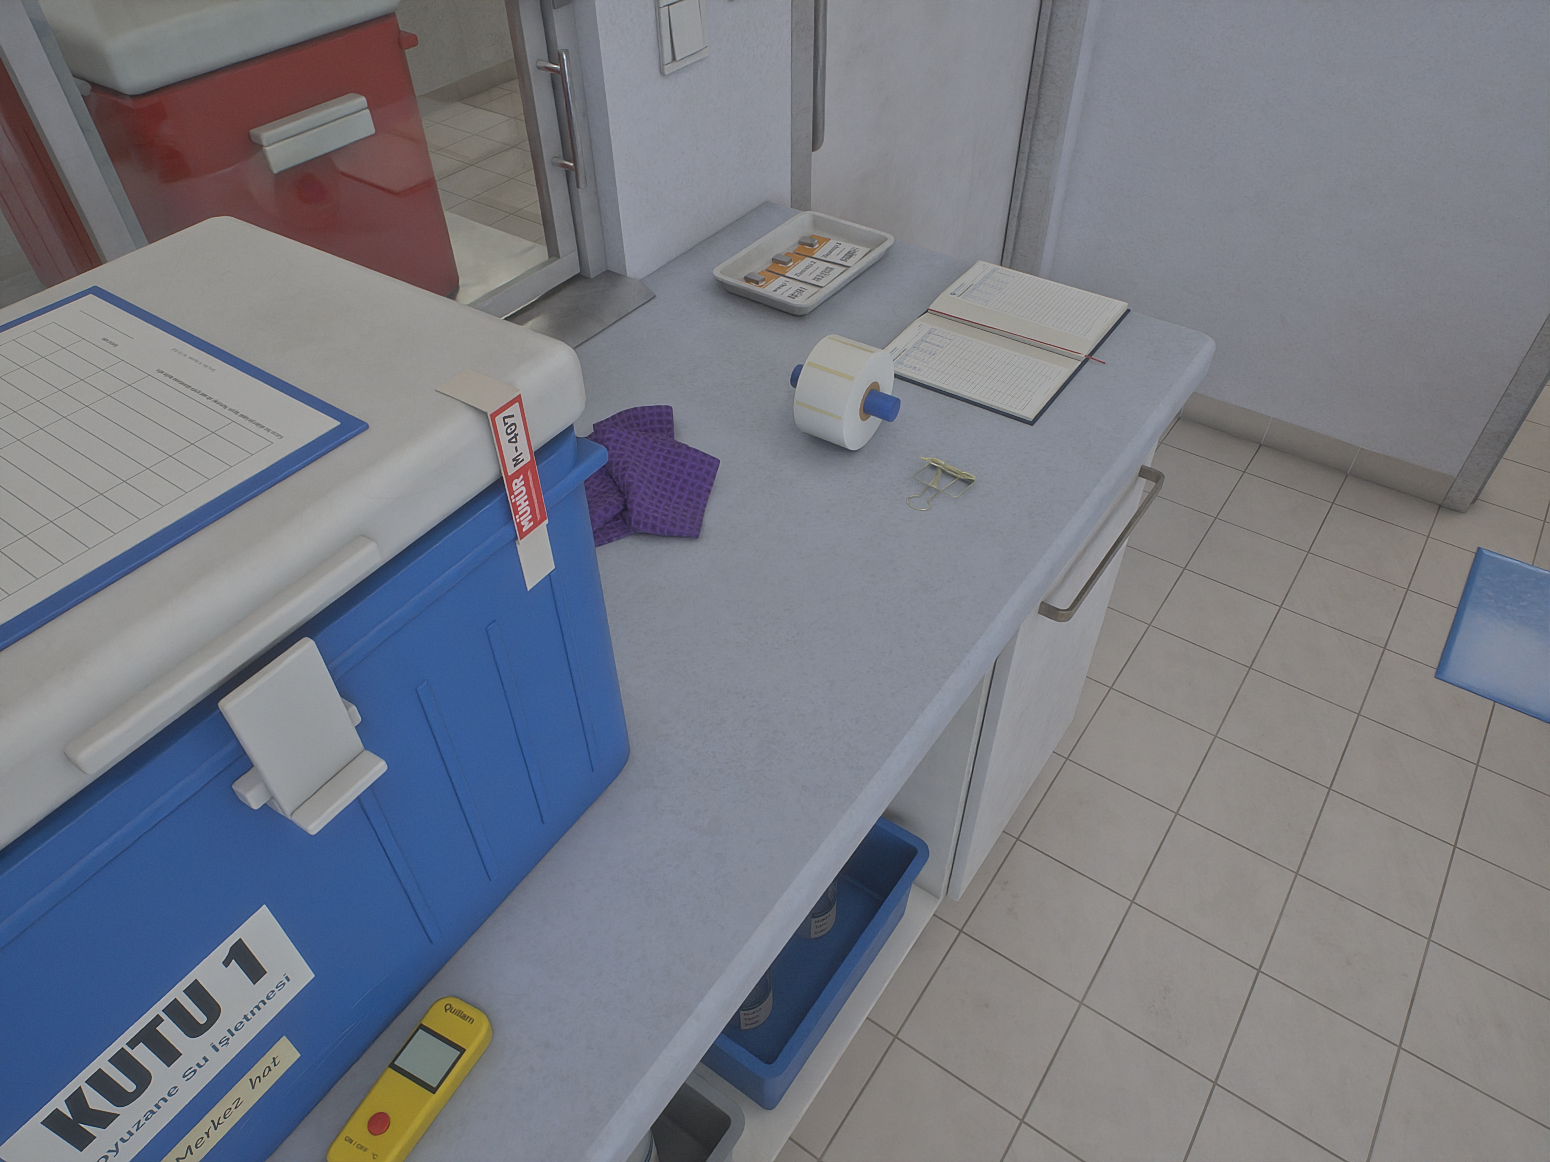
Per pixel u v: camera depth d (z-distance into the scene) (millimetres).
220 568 419
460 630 542
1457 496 2316
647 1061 617
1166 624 2093
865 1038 1510
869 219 1867
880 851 1405
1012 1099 1449
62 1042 428
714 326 1210
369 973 590
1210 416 2549
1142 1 2108
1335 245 2164
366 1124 576
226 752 440
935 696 814
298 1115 585
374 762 478
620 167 1184
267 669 422
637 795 750
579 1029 631
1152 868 1703
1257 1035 1510
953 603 887
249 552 426
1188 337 1187
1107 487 1003
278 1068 553
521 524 546
